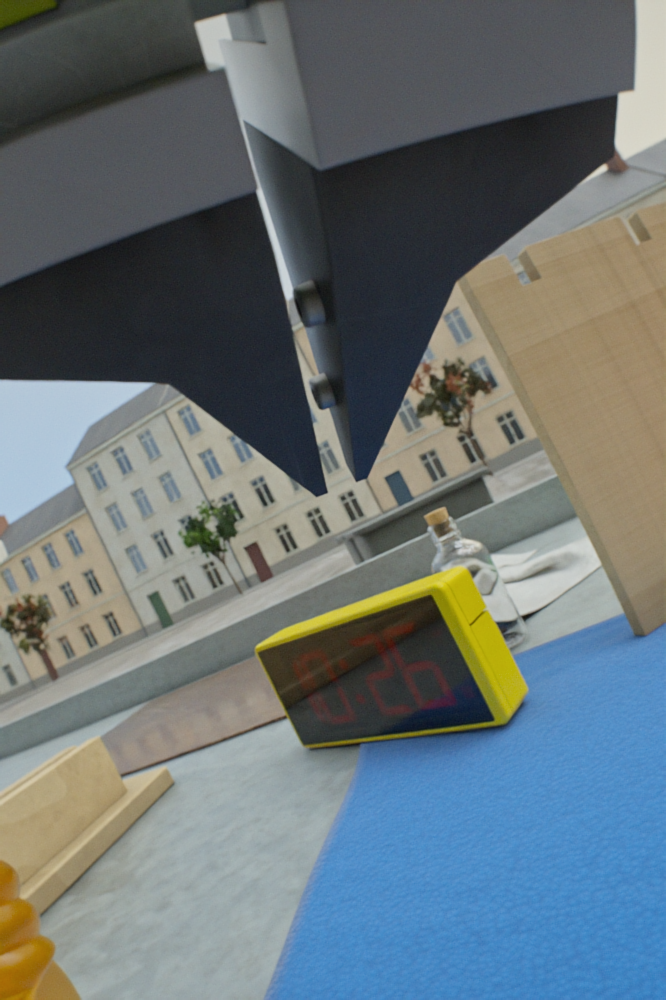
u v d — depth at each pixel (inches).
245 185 2.02
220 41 2.76
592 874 5.59
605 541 10.76
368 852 8.07
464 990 4.87
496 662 10.18
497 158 2.31
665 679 8.77
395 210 2.35
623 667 9.94
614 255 11.68
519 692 10.32
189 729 21.57
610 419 11.12
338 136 1.99
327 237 2.35
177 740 20.66
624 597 10.80
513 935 5.30
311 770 12.39
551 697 10.25
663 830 5.67
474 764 9.24
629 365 11.36
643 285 11.70
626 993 3.98
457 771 9.28
